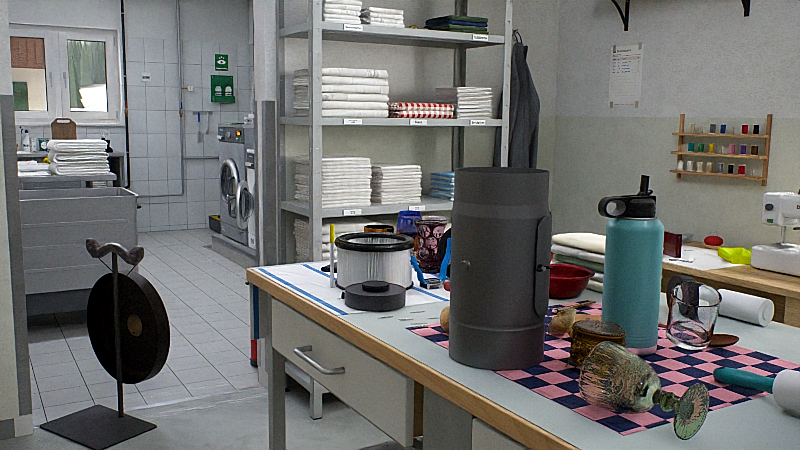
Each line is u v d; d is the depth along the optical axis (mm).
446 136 3817
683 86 3412
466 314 1157
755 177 3059
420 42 3655
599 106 3869
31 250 4202
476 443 1098
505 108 3475
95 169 4954
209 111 8330
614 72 3766
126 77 7855
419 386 1299
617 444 894
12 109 2819
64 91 7675
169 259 6638
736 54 3170
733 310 1448
